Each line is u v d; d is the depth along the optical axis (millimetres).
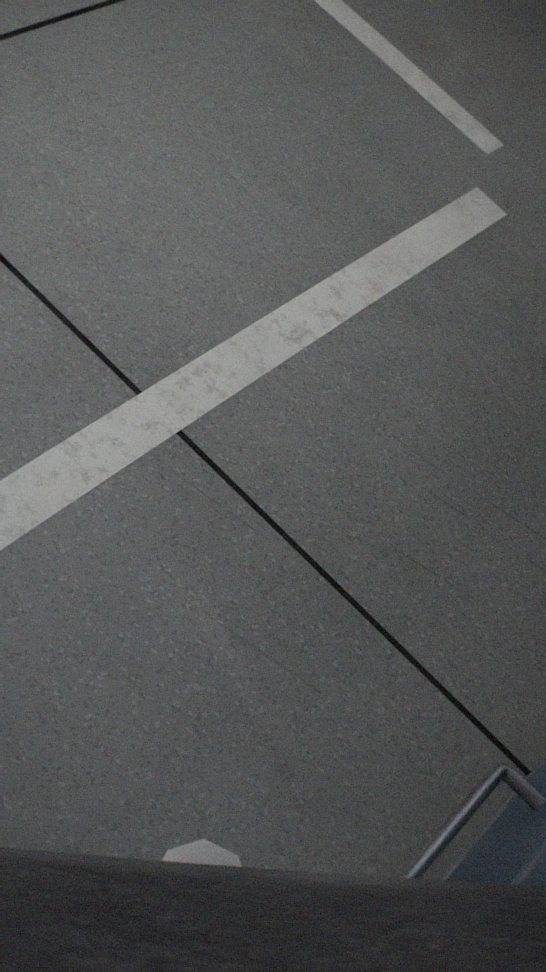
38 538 1426
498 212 2098
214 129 1918
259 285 1779
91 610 1406
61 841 1255
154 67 1940
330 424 1695
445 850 1425
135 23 1980
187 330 1680
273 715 1428
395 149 2075
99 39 1924
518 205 2133
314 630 1511
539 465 1817
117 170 1787
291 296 1793
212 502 1550
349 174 1991
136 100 1882
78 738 1320
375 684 1506
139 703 1370
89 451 1515
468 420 1806
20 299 1595
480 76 2303
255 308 1752
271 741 1410
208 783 1353
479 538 1696
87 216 1716
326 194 1942
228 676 1432
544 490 1794
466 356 1876
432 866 1407
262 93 2013
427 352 1846
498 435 1815
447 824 1089
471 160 2147
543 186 2194
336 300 1825
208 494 1553
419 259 1949
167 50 1975
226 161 1890
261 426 1644
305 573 1550
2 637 1345
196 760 1361
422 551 1643
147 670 1395
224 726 1396
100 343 1609
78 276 1653
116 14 1973
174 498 1530
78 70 1867
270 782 1383
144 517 1498
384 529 1637
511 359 1914
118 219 1737
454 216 2043
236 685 1430
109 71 1893
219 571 1501
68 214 1704
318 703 1460
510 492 1764
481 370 1873
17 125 1755
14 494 1443
